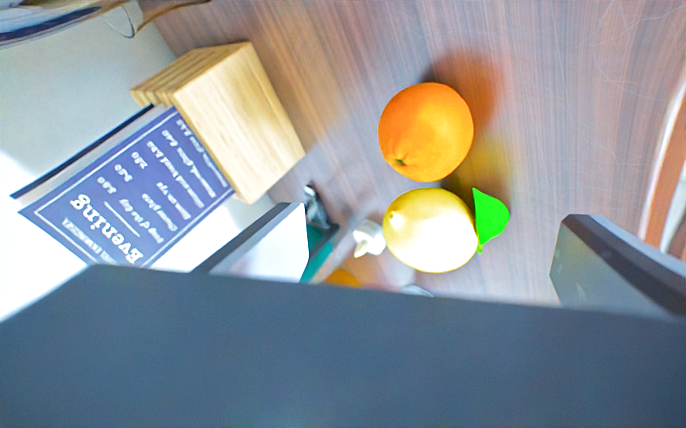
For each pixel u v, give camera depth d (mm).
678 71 146
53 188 254
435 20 191
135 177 290
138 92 337
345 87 275
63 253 410
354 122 297
